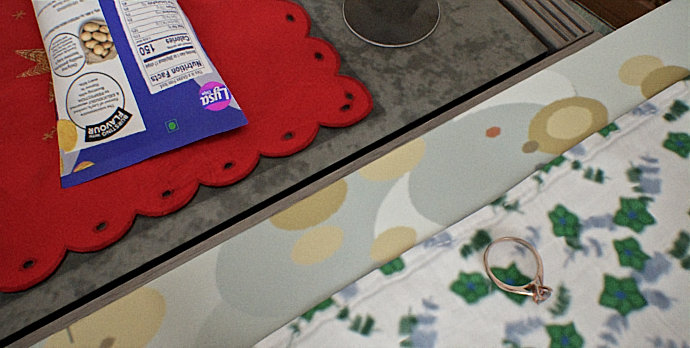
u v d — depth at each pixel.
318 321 0.163
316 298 0.168
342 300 0.167
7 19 0.347
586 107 0.205
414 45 0.338
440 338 0.161
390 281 0.170
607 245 0.176
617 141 0.196
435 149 0.195
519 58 0.332
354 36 0.341
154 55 0.296
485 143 0.196
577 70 0.214
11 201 0.281
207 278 0.171
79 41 0.292
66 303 0.256
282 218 0.181
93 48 0.292
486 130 0.199
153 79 0.295
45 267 0.263
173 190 0.284
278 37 0.338
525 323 0.163
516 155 0.194
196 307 0.166
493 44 0.338
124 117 0.292
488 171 0.191
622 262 0.173
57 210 0.278
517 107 0.205
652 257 0.174
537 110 0.204
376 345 0.160
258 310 0.166
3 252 0.267
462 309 0.165
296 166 0.294
